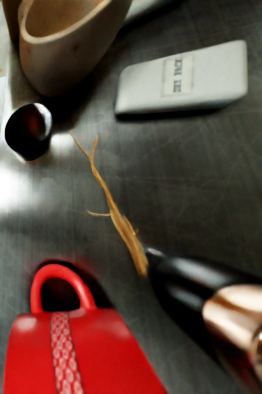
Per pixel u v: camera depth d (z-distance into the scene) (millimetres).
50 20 134
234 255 73
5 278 139
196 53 90
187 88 88
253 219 72
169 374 75
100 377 54
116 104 114
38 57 105
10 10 190
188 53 92
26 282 127
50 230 127
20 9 132
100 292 98
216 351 54
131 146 108
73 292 107
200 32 102
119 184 107
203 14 103
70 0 120
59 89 129
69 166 131
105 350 60
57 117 150
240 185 77
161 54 112
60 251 118
